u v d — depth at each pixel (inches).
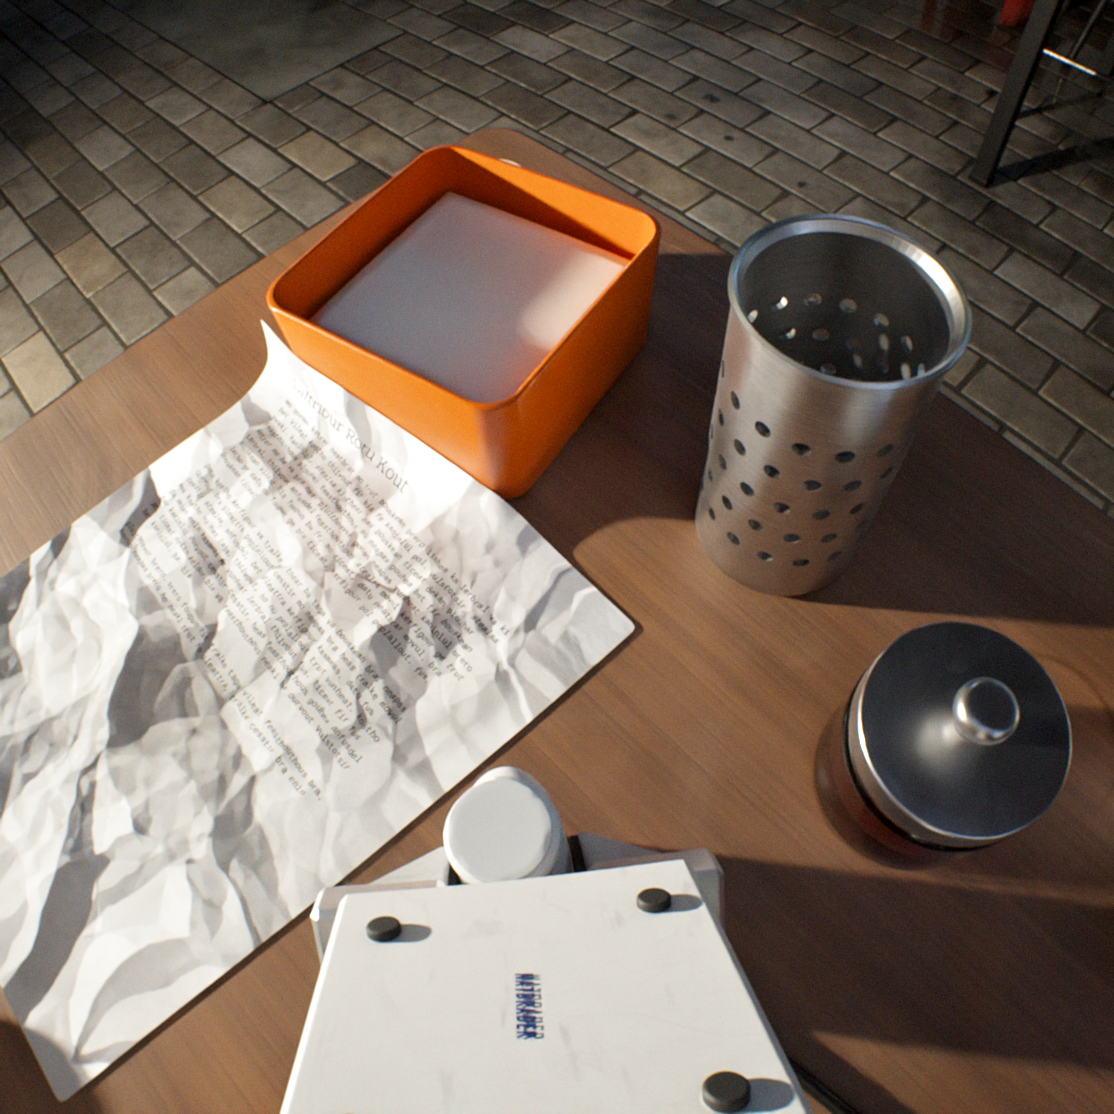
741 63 72.80
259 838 11.77
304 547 14.21
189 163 69.49
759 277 10.46
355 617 13.50
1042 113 68.51
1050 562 13.34
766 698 12.50
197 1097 9.98
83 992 10.65
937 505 14.01
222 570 14.06
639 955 4.94
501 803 6.73
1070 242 59.23
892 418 9.30
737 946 10.75
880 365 11.58
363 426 14.64
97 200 68.17
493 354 13.51
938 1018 10.03
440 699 12.74
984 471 14.31
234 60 78.64
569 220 14.98
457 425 12.71
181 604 13.77
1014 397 51.81
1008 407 51.42
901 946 10.56
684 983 4.61
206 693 12.95
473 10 80.57
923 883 10.96
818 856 11.28
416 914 5.61
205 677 13.09
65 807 12.06
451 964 4.99
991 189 62.67
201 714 12.77
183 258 62.79
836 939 10.69
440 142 68.08
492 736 12.41
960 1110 9.43
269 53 78.72
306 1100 3.81
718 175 64.06
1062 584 13.12
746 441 10.61
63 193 69.26
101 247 64.43
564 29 77.30
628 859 6.76
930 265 9.71
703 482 12.83
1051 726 9.42
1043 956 10.29
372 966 5.00
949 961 10.39
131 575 14.11
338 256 14.48
